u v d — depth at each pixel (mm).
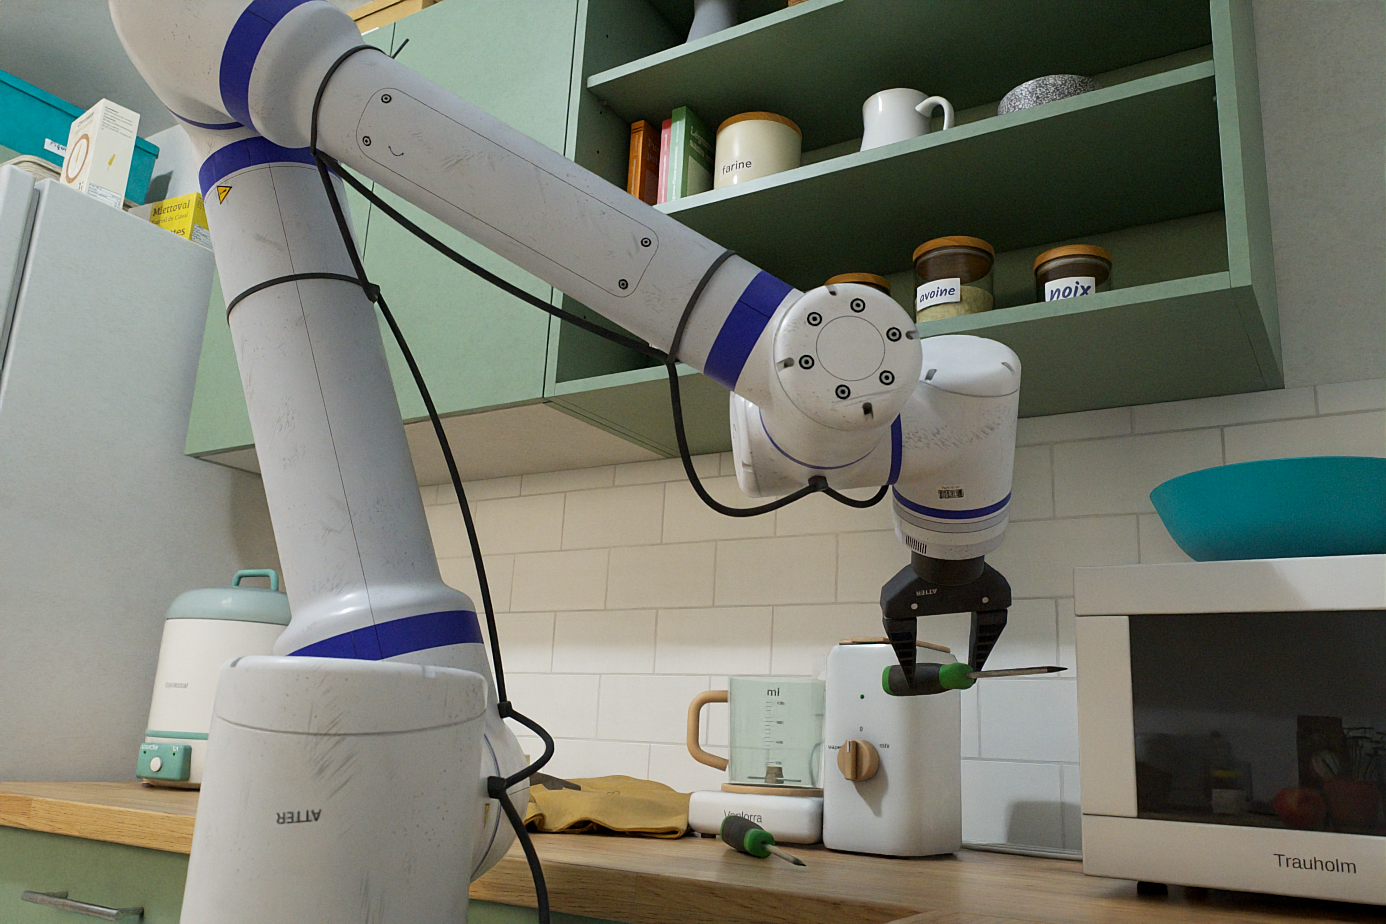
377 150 786
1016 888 903
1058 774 1316
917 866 1044
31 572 1692
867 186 1341
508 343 1520
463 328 1576
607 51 1630
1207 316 1092
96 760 1750
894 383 711
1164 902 859
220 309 1922
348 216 945
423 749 610
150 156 2669
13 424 1688
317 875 572
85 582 1760
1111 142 1220
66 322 1771
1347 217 1297
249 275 881
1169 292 1055
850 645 1187
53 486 1731
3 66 2616
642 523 1733
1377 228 1277
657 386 1390
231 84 792
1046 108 1182
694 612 1643
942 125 1595
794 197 1377
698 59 1496
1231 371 1238
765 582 1590
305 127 804
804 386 710
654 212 778
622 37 1668
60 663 1716
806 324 720
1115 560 1339
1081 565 1359
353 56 791
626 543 1740
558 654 1761
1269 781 844
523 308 1520
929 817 1131
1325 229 1307
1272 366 1216
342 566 822
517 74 1644
